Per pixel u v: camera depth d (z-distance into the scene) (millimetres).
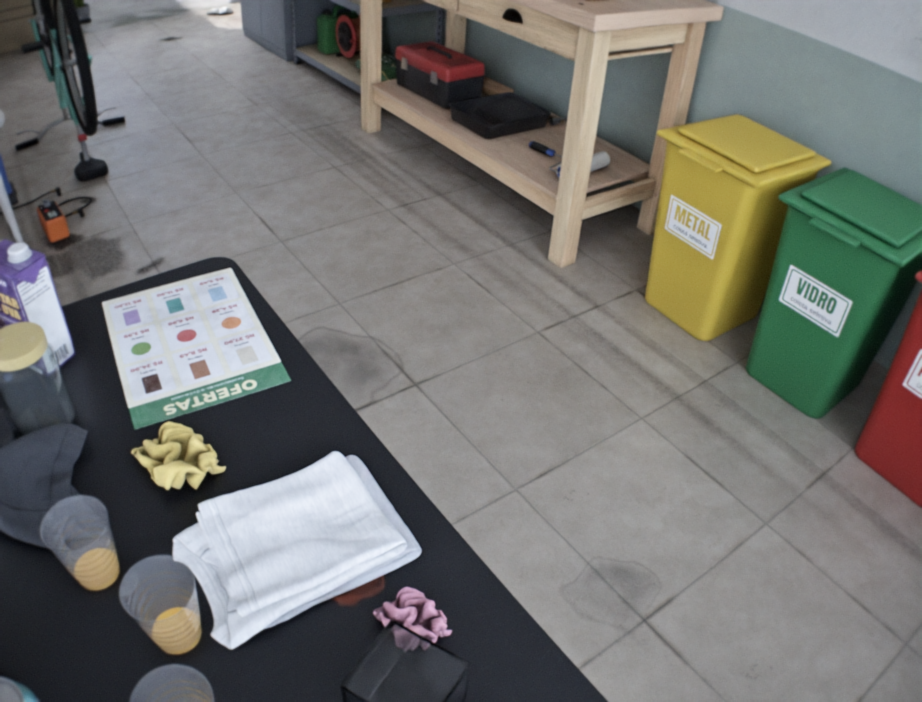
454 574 732
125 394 898
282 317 2249
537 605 1526
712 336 2281
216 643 649
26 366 757
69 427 809
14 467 741
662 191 2179
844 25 1953
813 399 1994
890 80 1901
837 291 1795
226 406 897
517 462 1847
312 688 623
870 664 1418
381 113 3591
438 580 726
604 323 2327
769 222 2050
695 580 1591
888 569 1618
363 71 3219
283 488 779
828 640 1468
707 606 1537
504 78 3354
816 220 1731
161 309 1041
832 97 2080
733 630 1490
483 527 1682
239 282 1106
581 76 2148
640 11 2046
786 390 2066
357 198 2872
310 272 2449
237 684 618
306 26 4139
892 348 2199
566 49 2171
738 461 1888
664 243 2255
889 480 1839
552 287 2466
